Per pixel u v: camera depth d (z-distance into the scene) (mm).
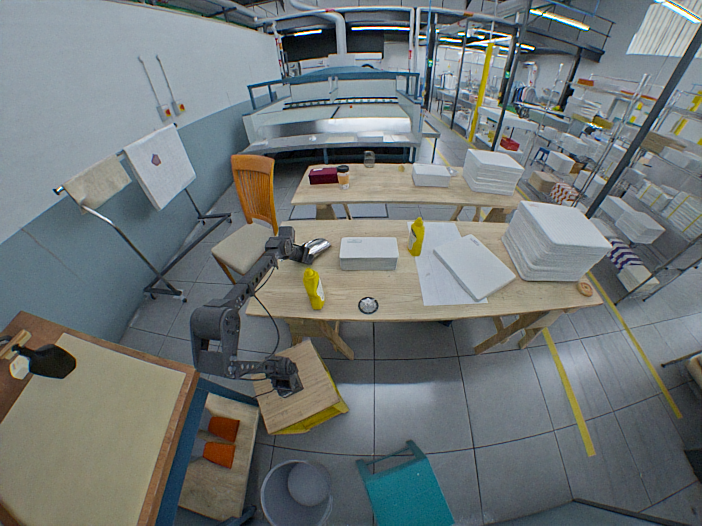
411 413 1111
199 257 2117
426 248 1014
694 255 1252
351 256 881
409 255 987
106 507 248
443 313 771
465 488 783
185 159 1841
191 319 346
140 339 1415
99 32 877
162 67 1561
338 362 1363
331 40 7730
